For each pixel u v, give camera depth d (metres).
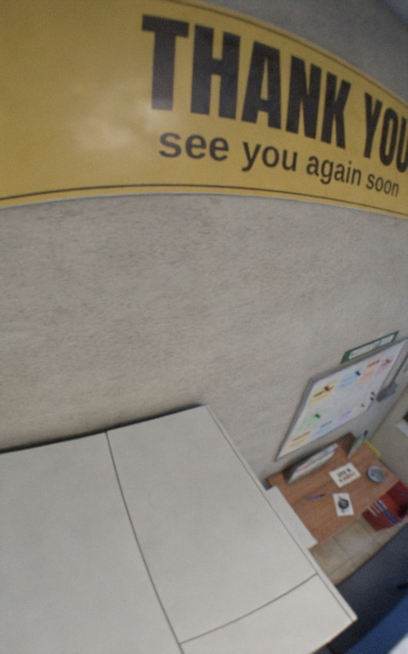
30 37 0.198
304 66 0.361
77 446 0.572
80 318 0.487
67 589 0.297
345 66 0.380
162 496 0.486
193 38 0.280
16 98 0.245
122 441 0.600
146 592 0.315
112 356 0.564
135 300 0.518
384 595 1.184
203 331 0.633
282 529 0.425
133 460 0.557
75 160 0.334
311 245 0.631
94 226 0.411
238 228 0.525
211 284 0.572
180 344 0.625
